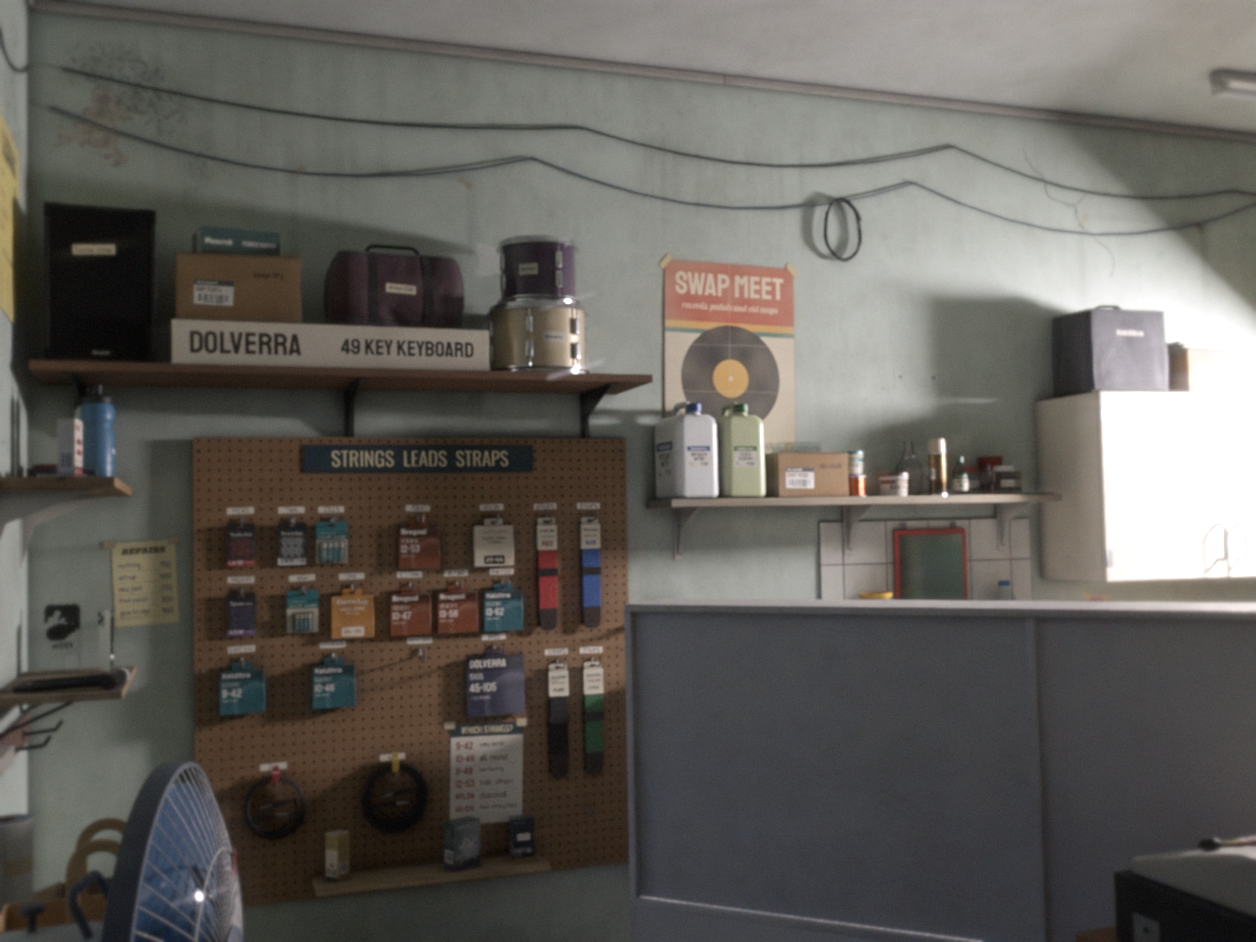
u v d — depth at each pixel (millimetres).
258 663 3162
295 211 3267
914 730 2269
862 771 2312
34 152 3064
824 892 2339
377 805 3212
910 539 3814
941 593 3842
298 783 3180
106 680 2532
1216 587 4227
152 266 2898
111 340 2857
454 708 3322
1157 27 3402
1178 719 2067
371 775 3217
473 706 3323
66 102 3094
